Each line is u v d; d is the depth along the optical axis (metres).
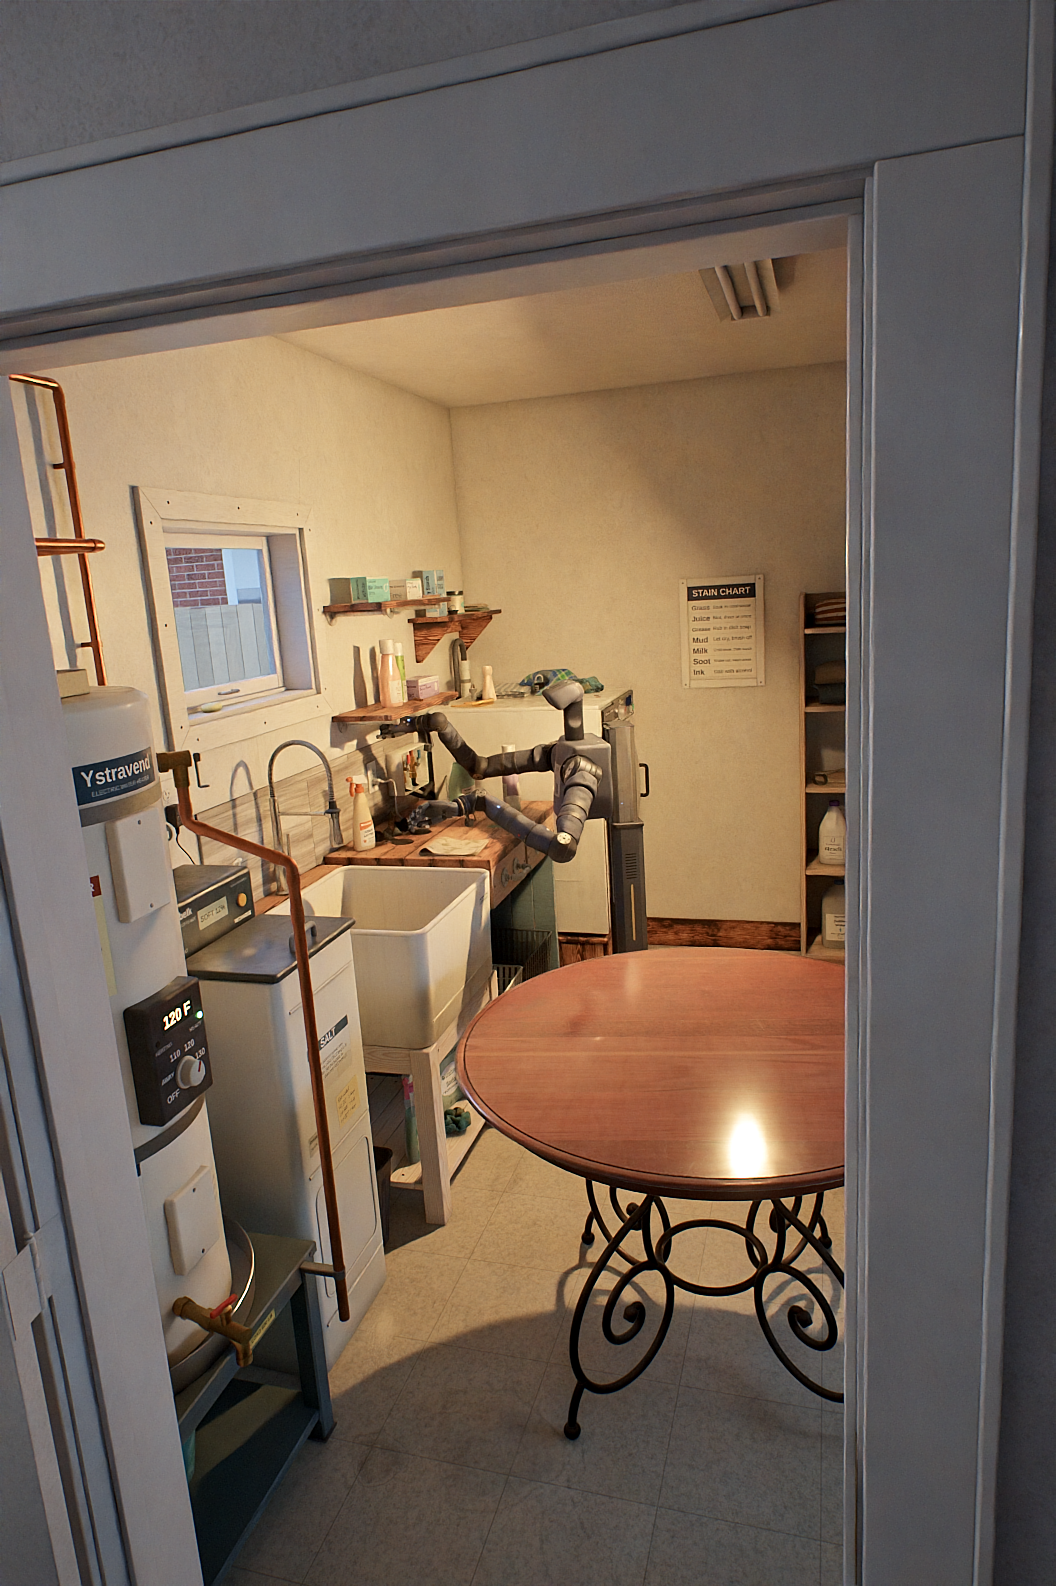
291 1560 1.875
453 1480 2.021
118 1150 1.292
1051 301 0.682
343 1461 2.082
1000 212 0.667
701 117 0.706
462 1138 3.050
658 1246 2.358
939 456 0.709
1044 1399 0.856
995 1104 0.793
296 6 0.782
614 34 0.705
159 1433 1.371
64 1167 1.186
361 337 3.209
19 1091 1.134
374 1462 2.075
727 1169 1.717
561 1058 2.155
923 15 0.656
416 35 0.762
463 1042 2.264
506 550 4.661
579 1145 1.820
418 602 3.646
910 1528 0.903
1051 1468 0.868
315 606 3.349
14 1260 1.111
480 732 4.112
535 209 0.750
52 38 0.845
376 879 3.312
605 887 4.104
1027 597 0.708
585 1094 1.998
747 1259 2.610
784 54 0.683
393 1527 1.928
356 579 3.455
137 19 0.821
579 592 4.606
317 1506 1.983
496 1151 3.183
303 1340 2.089
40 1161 1.164
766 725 4.494
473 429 4.582
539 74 0.729
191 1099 1.717
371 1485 2.022
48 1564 1.168
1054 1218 0.819
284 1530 1.937
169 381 2.639
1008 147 0.658
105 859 1.572
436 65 0.744
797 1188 1.737
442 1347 2.377
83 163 0.842
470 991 3.031
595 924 4.151
